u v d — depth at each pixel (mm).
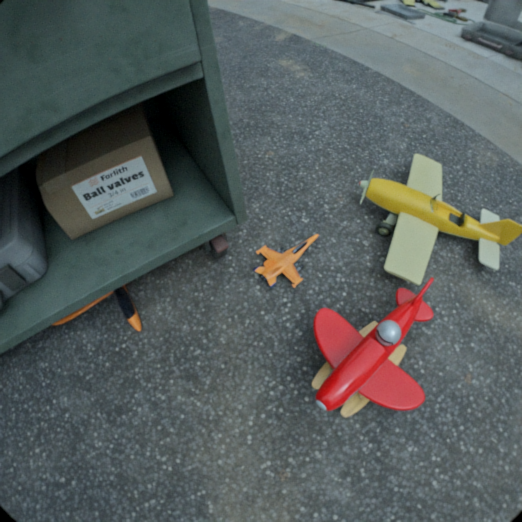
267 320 598
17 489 428
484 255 583
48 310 470
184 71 320
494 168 780
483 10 1758
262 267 645
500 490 373
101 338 602
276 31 1505
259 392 523
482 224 595
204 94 369
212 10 1963
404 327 460
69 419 507
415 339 545
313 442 466
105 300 653
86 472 450
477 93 1040
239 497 424
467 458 411
